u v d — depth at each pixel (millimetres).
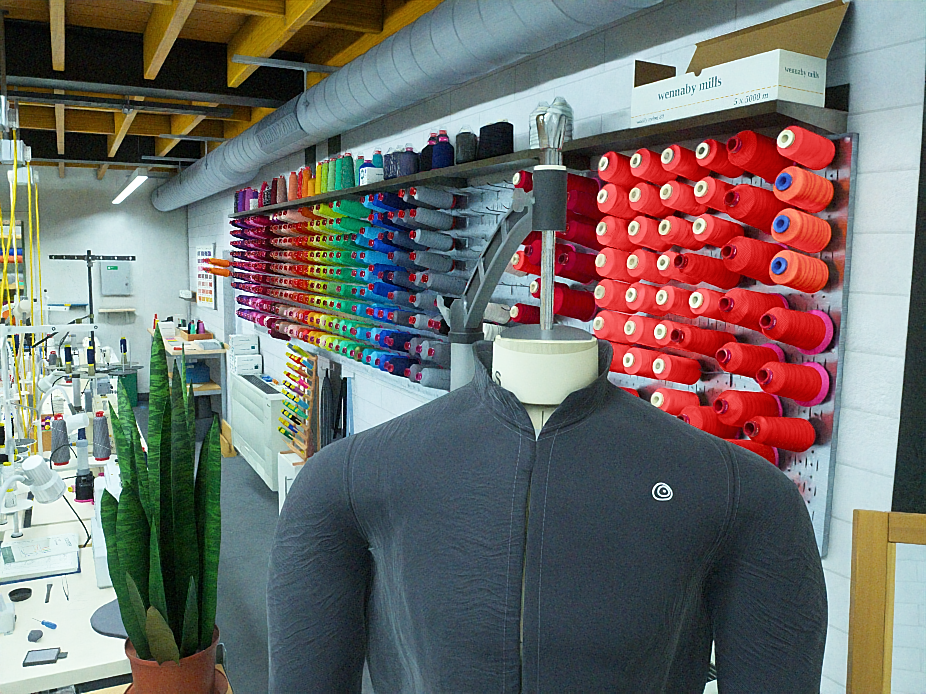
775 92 1286
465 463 728
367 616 840
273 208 4327
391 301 3186
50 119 5009
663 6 1785
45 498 1992
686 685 779
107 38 3348
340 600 800
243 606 3619
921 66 1249
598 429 722
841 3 1354
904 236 1294
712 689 1535
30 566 2174
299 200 3849
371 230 3106
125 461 1342
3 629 1823
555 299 1981
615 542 693
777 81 1281
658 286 1851
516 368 724
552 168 743
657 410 767
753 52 1509
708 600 776
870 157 1341
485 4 1816
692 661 777
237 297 5570
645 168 1679
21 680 1625
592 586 685
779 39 1461
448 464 734
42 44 3229
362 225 3395
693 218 1708
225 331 6501
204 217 7579
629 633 685
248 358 5516
